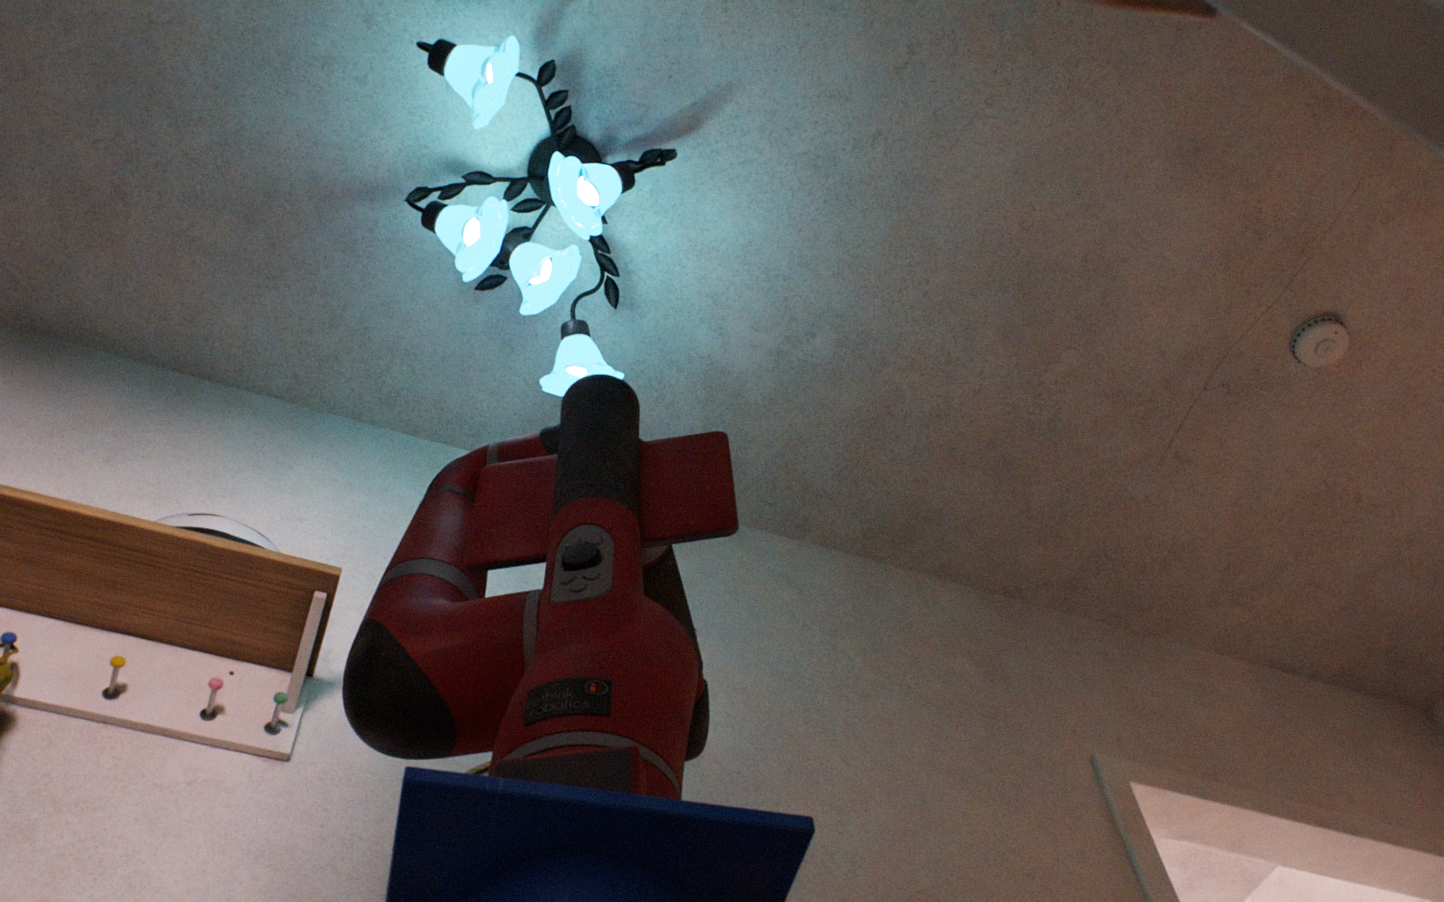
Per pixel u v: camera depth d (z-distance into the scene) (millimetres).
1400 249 2428
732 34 2158
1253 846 2599
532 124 2237
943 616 2746
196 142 2238
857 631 2590
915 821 2193
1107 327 2507
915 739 2374
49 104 2191
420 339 2476
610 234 2362
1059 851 2260
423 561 1199
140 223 2321
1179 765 2602
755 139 2265
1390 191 2359
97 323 2435
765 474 2686
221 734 1812
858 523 2769
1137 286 2457
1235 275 2450
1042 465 2694
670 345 2501
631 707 847
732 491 1154
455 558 1221
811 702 2356
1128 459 2692
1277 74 2226
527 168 2257
